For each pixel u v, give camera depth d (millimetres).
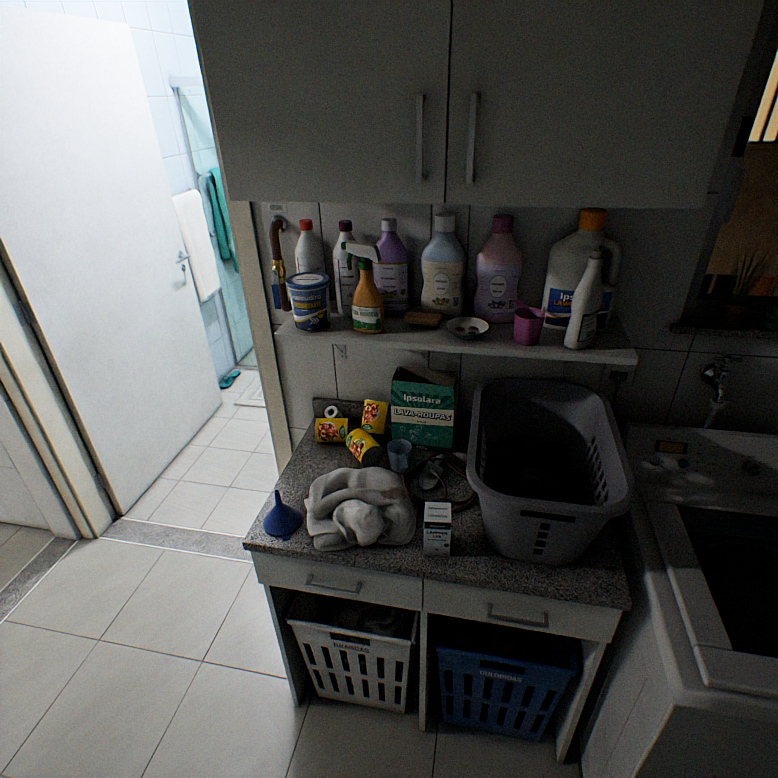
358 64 835
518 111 824
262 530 1236
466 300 1353
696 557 1095
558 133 829
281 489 1361
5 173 1730
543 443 1284
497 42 780
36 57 1807
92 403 2208
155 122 2694
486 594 1144
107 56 2126
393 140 886
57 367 2015
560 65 780
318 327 1248
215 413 3244
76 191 2028
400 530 1192
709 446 1294
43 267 1908
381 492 1269
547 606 1123
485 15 766
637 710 1083
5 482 2270
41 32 1818
